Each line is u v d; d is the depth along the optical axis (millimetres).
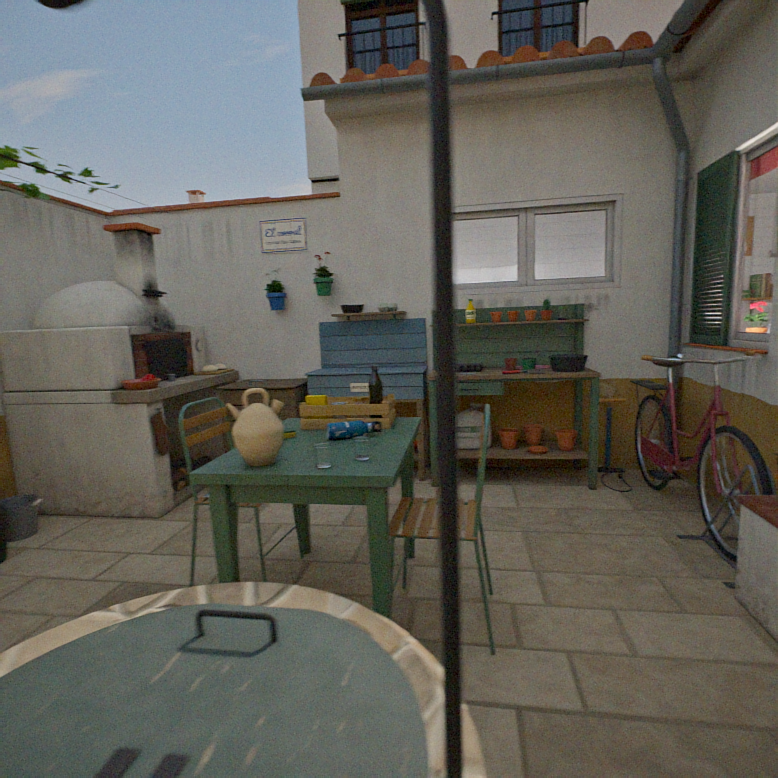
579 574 2384
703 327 3424
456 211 3906
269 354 4344
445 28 444
